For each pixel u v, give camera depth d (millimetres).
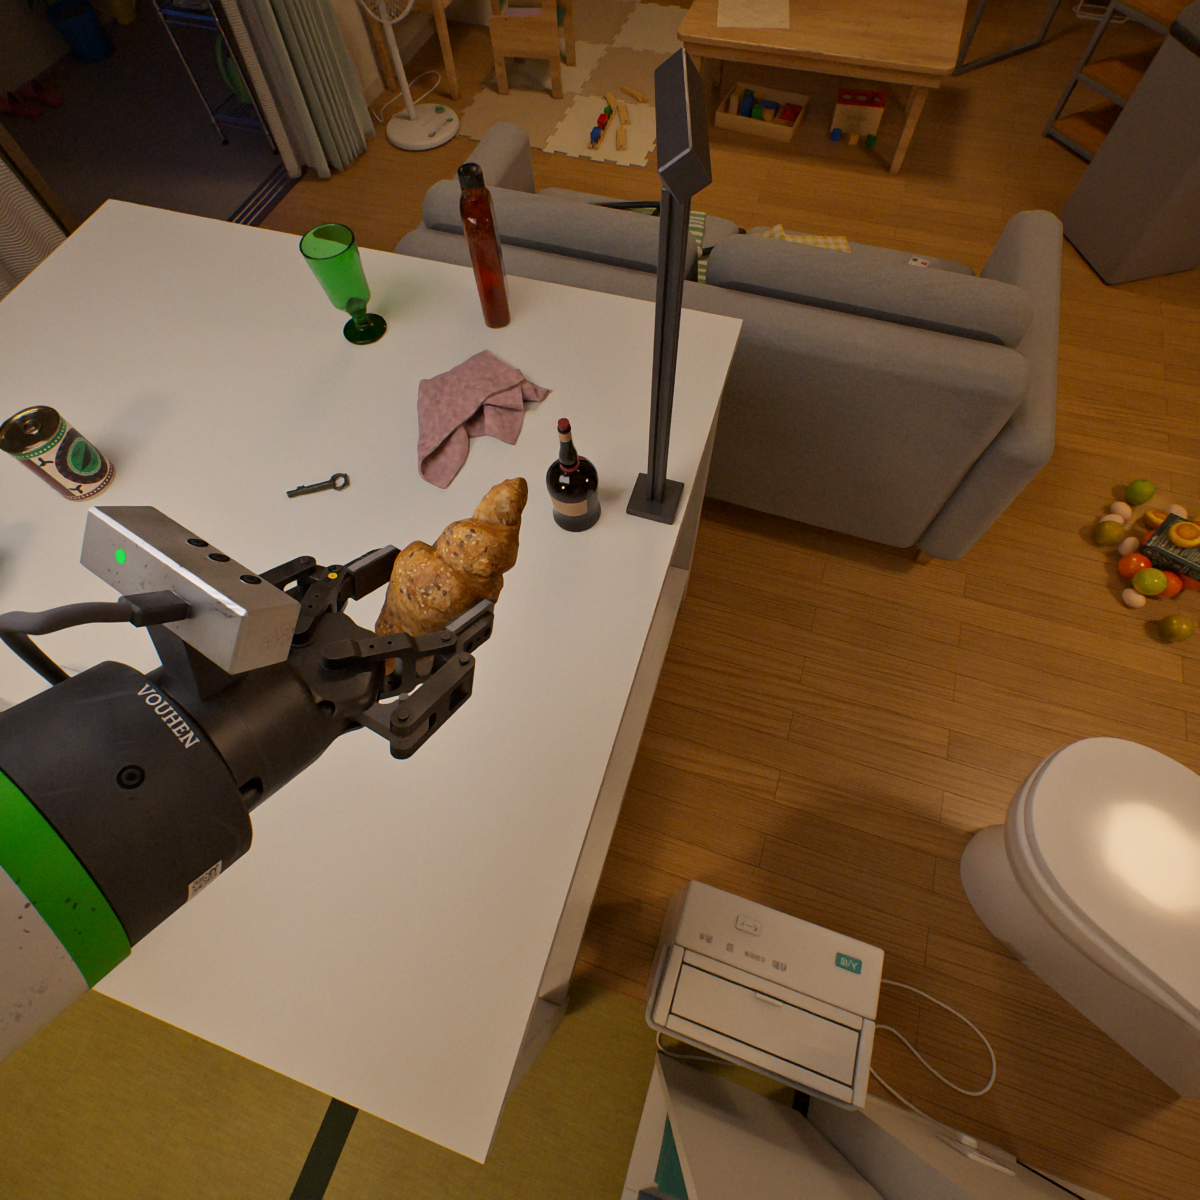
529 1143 1266
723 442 1595
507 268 1404
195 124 3006
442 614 388
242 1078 1329
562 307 1019
